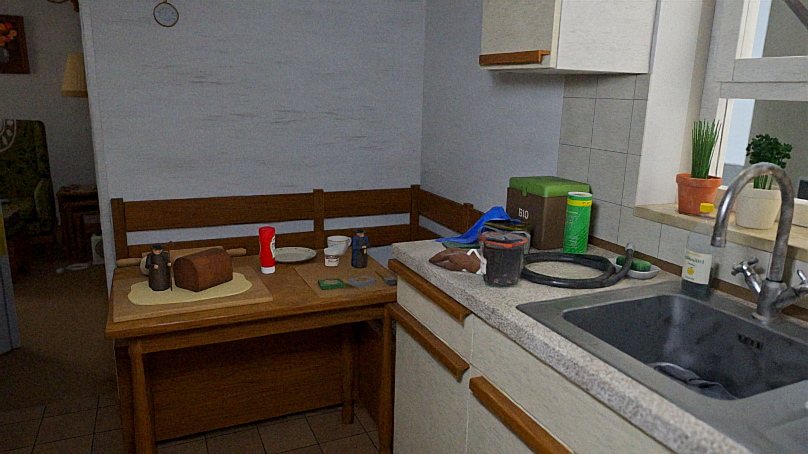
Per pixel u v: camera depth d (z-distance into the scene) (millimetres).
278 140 2543
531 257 1538
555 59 1402
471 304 1295
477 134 2352
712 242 1067
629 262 1431
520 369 1171
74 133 5087
